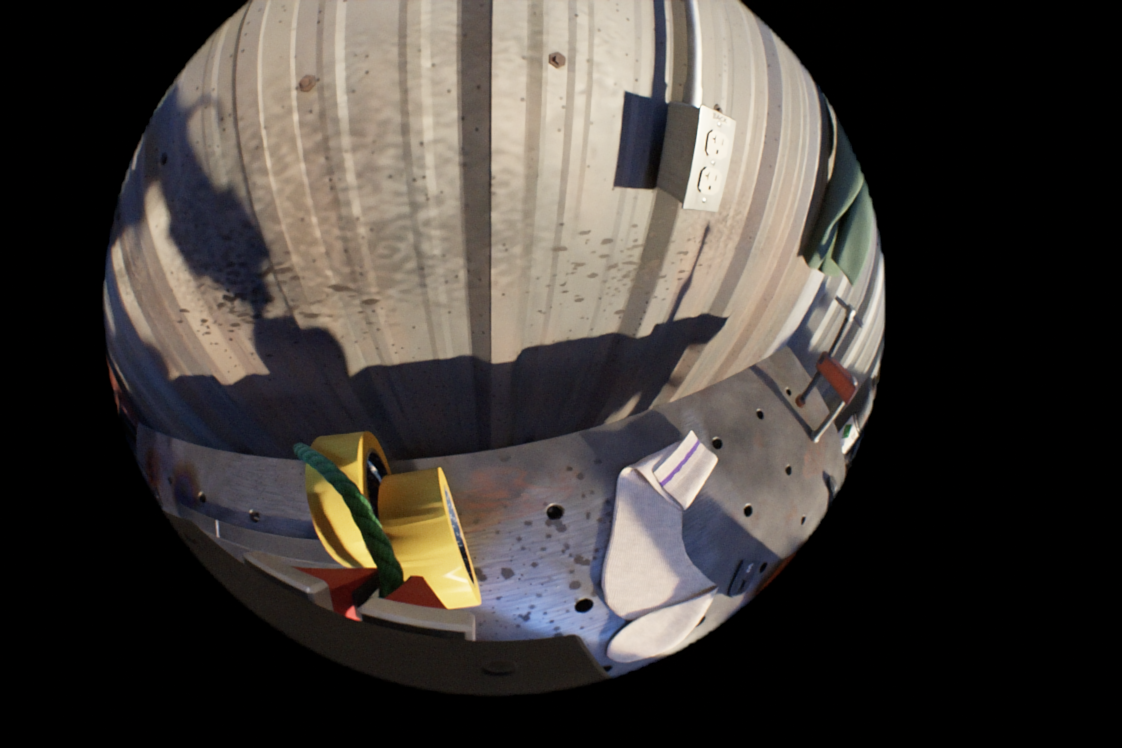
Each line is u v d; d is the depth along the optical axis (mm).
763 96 222
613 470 248
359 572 71
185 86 93
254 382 386
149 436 170
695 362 563
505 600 154
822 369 203
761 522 154
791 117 234
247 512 174
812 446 196
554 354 467
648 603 128
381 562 78
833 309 594
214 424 425
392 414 494
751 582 89
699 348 542
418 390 461
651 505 209
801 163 301
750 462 220
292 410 443
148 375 310
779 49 118
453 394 479
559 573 172
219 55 100
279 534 169
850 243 239
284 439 466
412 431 538
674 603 118
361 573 71
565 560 182
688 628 77
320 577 53
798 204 360
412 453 605
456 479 246
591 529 203
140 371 287
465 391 484
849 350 473
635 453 259
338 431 503
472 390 485
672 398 650
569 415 611
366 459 173
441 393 476
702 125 187
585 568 173
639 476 235
